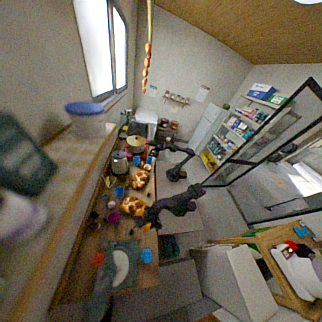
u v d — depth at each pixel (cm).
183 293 76.7
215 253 79.1
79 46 33.9
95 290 16.5
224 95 216.8
